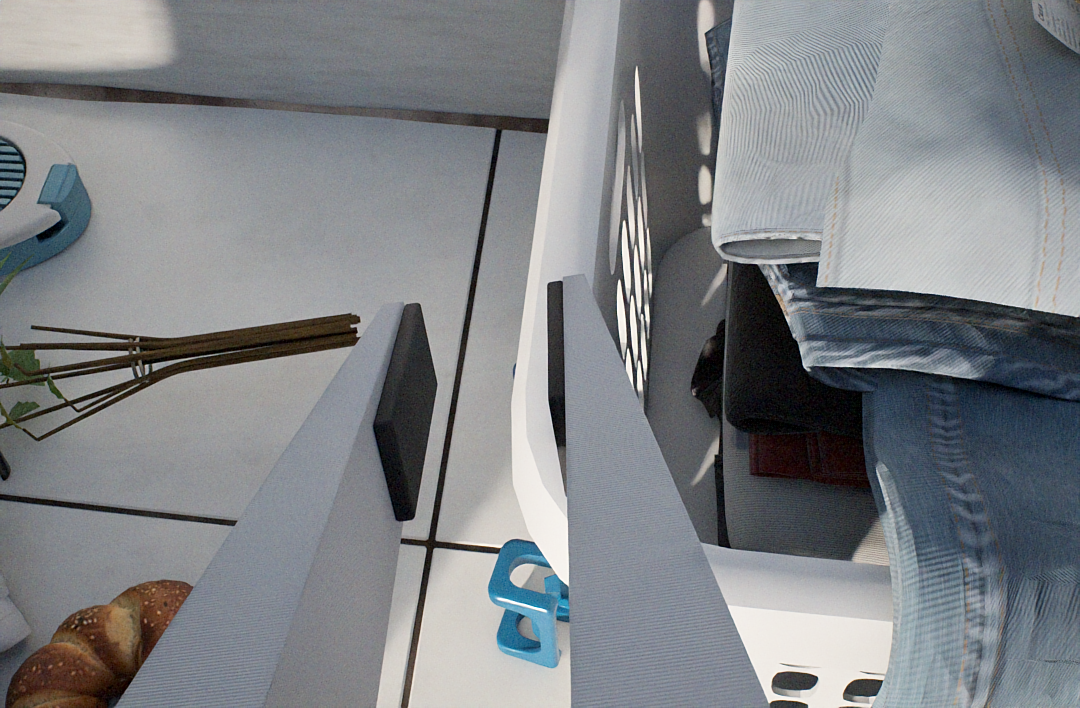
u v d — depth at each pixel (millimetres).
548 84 696
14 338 636
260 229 677
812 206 376
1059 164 361
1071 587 321
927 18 406
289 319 644
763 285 455
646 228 595
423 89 708
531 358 370
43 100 732
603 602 84
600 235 399
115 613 524
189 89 726
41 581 561
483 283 658
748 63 420
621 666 77
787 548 458
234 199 689
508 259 667
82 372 575
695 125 623
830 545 456
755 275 459
